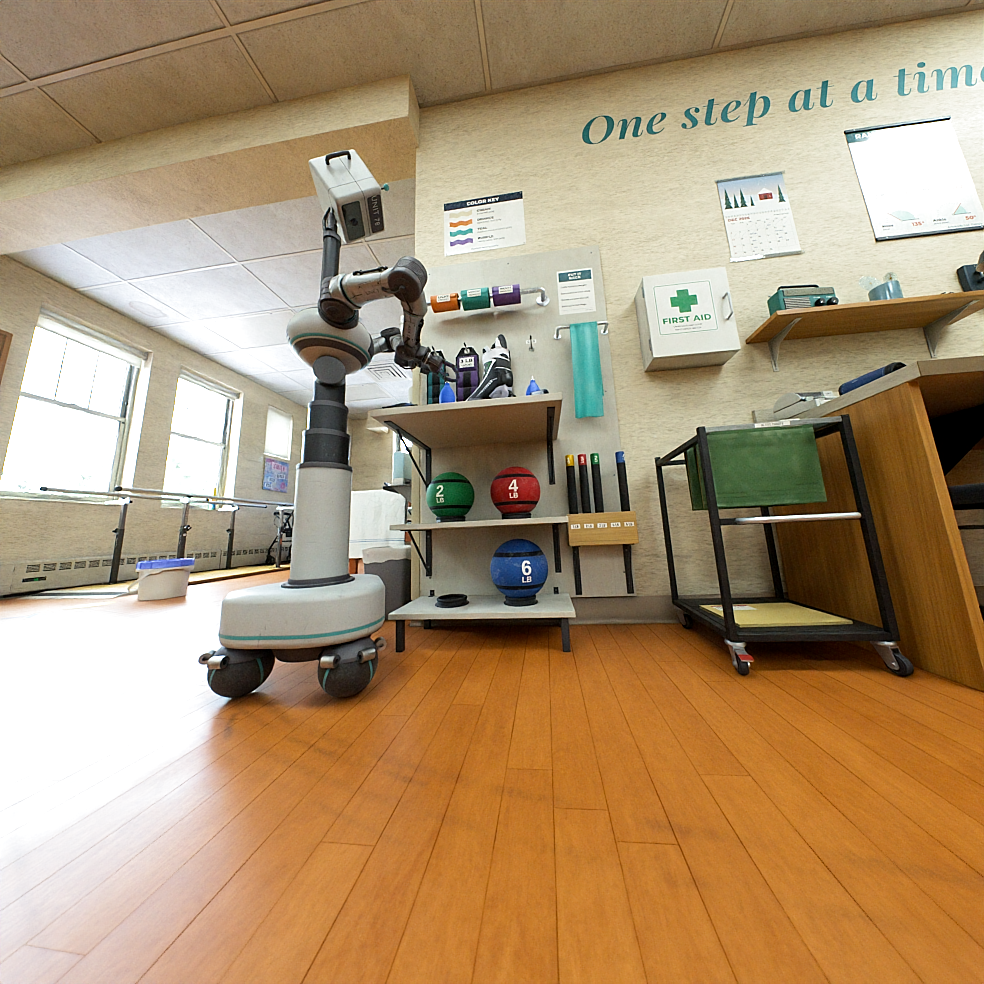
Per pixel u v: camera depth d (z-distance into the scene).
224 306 3.381
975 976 0.258
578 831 0.411
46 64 1.602
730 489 0.948
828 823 0.402
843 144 1.521
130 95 1.741
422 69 1.712
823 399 1.116
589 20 1.567
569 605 1.099
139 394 3.609
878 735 0.558
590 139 1.694
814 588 1.095
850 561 0.958
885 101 1.533
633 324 1.494
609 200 1.618
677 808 0.437
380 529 1.899
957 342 1.315
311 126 1.744
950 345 1.317
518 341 1.527
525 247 1.630
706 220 1.538
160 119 1.851
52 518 2.832
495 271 1.605
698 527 1.315
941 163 1.446
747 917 0.310
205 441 4.381
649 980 0.270
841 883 0.334
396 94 1.709
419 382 1.569
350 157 1.093
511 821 0.429
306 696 0.796
